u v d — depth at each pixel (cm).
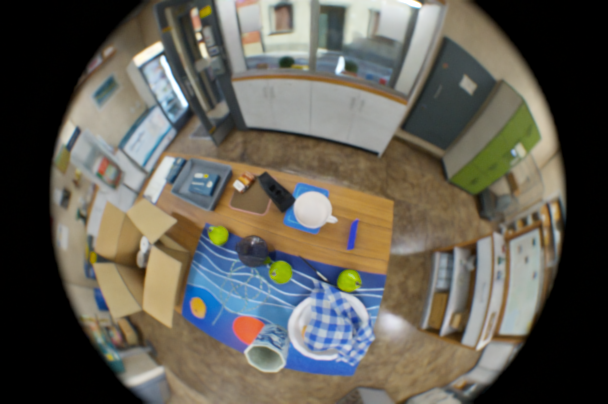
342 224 52.6
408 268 122.6
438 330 71.1
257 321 38.0
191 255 45.9
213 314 37.2
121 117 83.4
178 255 39.1
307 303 38.1
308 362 31.4
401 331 94.0
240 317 38.1
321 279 44.8
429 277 116.1
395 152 183.8
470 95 67.5
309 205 53.5
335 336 30.0
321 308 36.3
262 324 37.7
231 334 34.7
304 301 38.2
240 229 51.2
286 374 77.3
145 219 32.7
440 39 41.1
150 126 136.3
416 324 94.8
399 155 182.0
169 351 62.1
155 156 170.0
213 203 51.5
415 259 125.9
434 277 107.5
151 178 61.4
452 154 151.1
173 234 48.7
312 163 171.0
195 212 53.3
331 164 170.9
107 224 20.7
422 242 133.0
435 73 76.5
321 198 50.1
